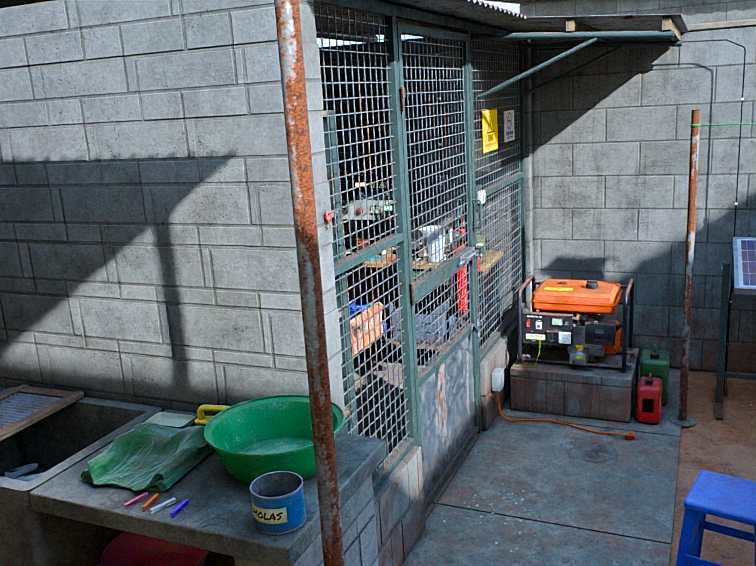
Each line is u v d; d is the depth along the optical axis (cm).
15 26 245.7
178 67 224.3
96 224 253.4
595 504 331.9
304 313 154.6
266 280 230.8
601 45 440.1
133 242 248.8
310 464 200.9
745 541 300.3
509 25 392.6
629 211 469.9
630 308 437.3
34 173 259.0
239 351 242.0
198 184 232.6
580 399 416.4
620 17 334.8
